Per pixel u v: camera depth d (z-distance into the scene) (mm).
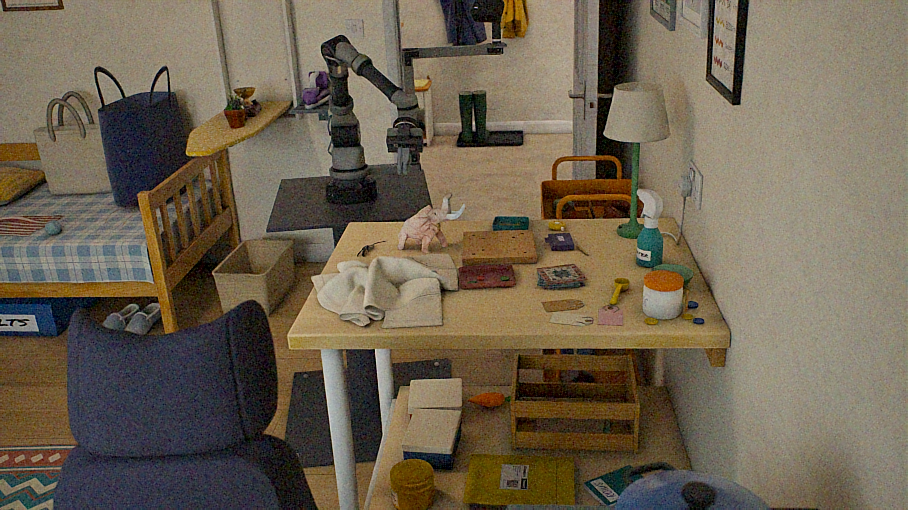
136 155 3688
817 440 1221
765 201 1471
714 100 1857
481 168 5849
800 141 1280
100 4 3958
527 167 5825
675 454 2216
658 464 1093
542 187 2936
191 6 3932
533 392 2474
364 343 1787
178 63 4043
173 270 3560
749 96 1567
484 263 2096
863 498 1055
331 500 2591
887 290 977
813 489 1240
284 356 3455
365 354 2877
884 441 991
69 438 2965
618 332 1740
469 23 6259
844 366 1113
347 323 1830
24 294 3529
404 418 2426
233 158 4214
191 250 3754
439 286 1930
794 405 1324
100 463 1128
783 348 1377
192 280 4229
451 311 1864
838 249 1129
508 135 6645
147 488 1123
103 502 1127
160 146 3769
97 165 3987
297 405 3080
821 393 1202
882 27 982
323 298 1918
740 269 1649
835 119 1135
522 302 1891
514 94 6594
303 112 3788
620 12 3640
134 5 3949
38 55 4075
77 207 3874
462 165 5937
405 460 2100
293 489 1174
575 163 3990
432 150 6344
